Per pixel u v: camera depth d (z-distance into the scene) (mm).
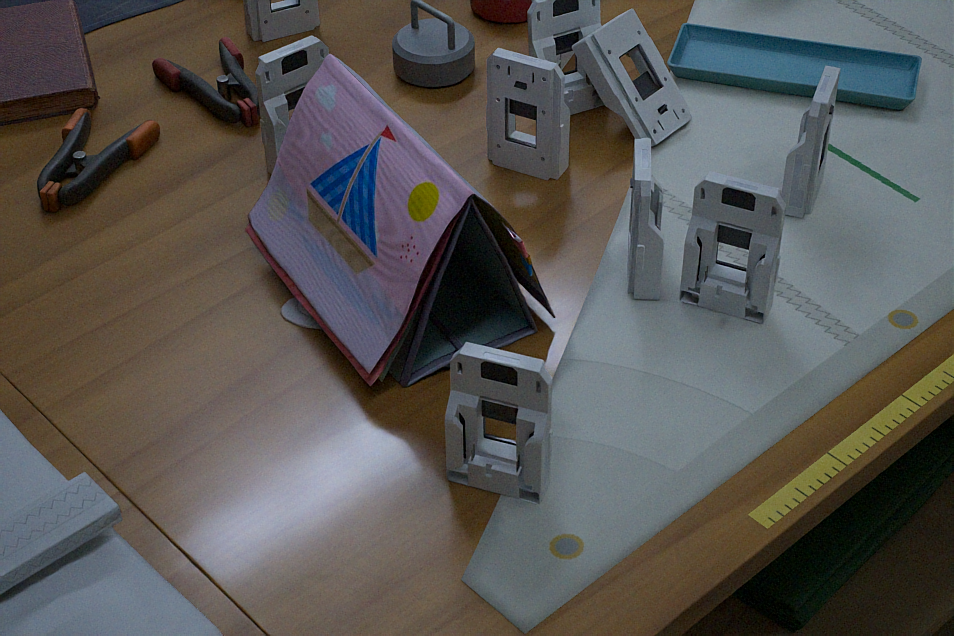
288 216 1470
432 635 1184
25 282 1499
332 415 1360
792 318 1443
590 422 1348
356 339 1371
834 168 1613
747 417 1349
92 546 1099
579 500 1282
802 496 1281
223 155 1647
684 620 1207
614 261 1507
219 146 1659
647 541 1249
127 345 1430
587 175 1611
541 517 1269
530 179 1608
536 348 1419
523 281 1451
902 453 1351
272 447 1332
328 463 1318
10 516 1082
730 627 1950
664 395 1371
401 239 1335
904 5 1849
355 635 1186
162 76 1739
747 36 1771
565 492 1289
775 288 1474
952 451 2108
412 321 1353
